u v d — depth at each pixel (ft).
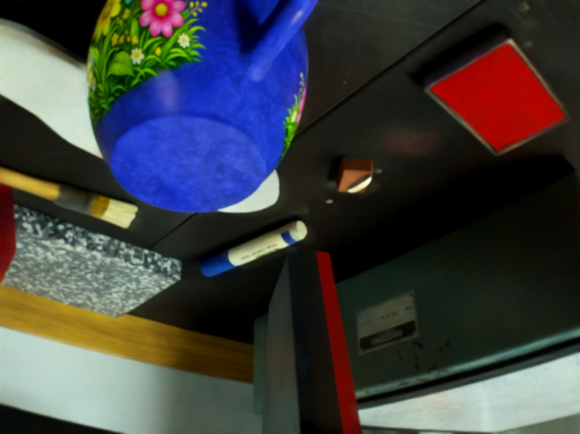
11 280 1.843
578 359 1.287
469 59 0.965
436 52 1.005
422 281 1.551
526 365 1.342
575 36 0.937
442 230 1.638
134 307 2.042
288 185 1.423
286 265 0.375
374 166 1.346
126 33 0.614
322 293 0.339
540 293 1.222
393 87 1.097
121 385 2.263
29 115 1.161
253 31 0.624
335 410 0.254
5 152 1.282
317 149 1.287
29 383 1.995
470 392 1.571
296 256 0.372
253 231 1.643
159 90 0.586
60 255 1.644
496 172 1.360
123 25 0.622
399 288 1.616
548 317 1.182
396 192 1.450
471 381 1.468
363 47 1.002
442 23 0.940
